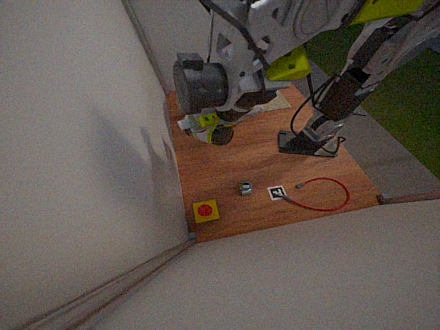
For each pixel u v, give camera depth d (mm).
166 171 399
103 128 185
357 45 243
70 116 141
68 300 95
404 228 165
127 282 126
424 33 195
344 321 58
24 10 125
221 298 94
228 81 170
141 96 366
